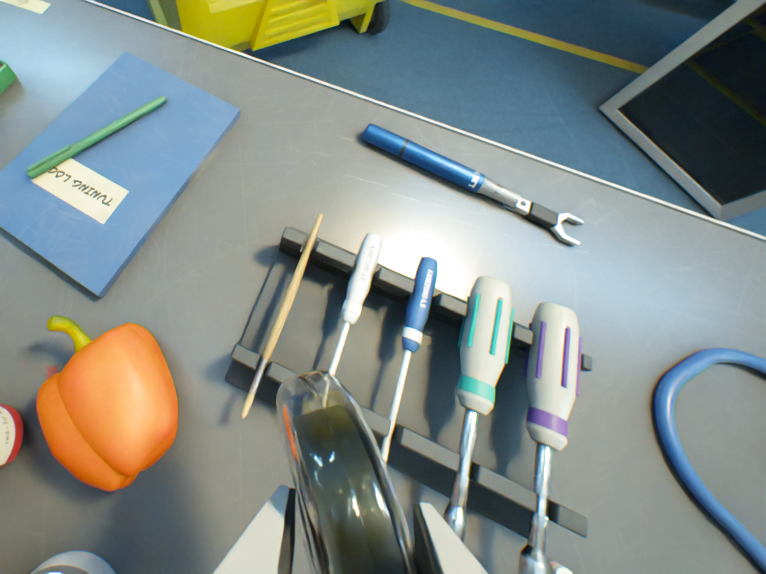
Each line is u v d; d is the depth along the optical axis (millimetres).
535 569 220
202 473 272
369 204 371
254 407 291
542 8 1745
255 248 349
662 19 1726
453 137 409
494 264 346
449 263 346
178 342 311
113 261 329
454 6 1740
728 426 291
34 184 361
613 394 300
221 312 322
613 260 350
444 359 304
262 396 290
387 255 348
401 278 294
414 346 278
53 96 424
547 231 362
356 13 1493
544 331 275
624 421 292
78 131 389
